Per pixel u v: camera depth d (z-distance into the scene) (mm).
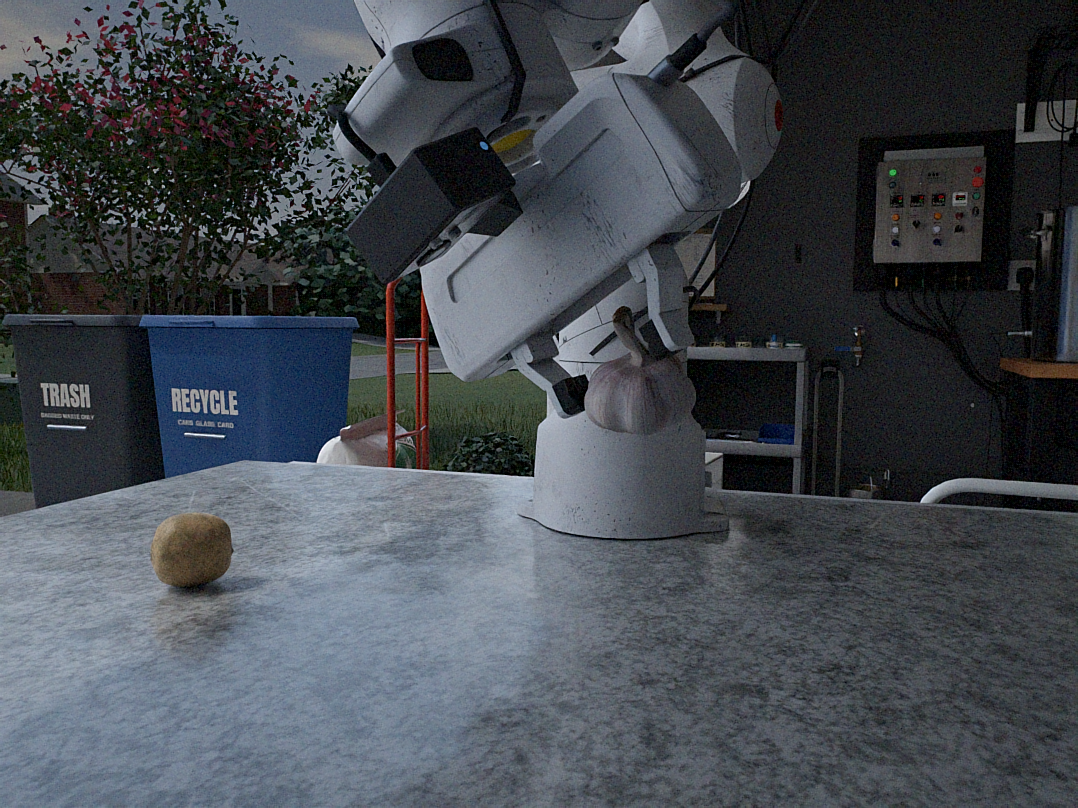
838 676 433
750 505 841
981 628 504
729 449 3548
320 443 3758
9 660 445
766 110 659
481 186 381
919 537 719
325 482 943
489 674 432
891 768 344
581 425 721
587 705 398
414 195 376
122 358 3636
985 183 3566
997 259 3574
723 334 4010
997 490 1372
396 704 398
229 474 987
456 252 481
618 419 431
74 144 6608
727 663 449
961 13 3579
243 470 1014
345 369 3878
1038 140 3507
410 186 375
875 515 801
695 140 374
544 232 433
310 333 3616
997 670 442
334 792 323
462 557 647
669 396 424
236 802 316
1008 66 3538
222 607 530
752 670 440
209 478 961
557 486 739
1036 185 3538
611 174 399
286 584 577
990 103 3570
